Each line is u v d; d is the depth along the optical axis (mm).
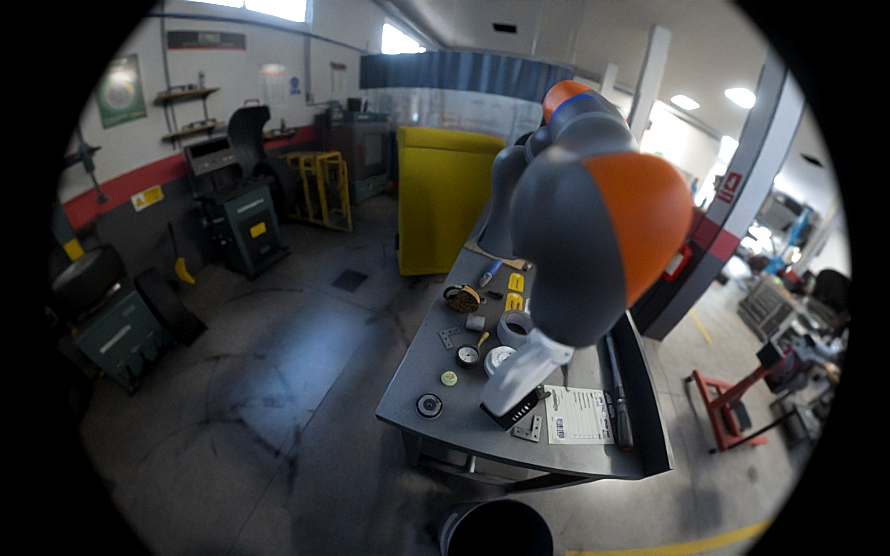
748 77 1151
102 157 544
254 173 1829
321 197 2501
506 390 223
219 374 1099
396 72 2934
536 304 229
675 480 815
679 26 1257
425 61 2715
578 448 386
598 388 507
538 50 4268
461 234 2048
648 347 1761
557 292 197
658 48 1725
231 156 1508
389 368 1418
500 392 229
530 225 175
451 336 605
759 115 566
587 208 145
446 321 645
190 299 1502
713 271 1256
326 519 689
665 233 125
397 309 1837
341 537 640
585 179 147
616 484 879
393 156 3888
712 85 2042
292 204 2072
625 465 344
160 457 564
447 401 462
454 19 3334
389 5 2506
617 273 150
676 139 4706
